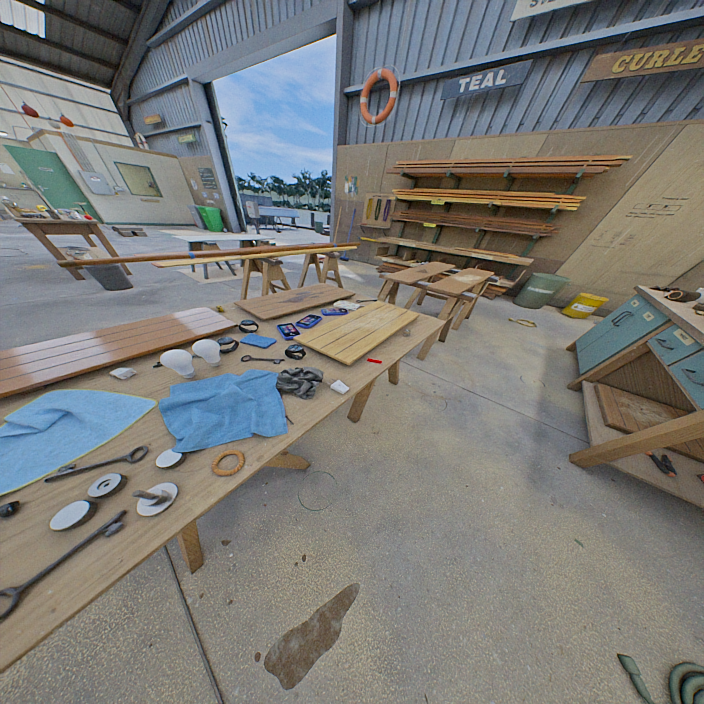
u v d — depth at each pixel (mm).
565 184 2650
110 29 5288
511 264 3397
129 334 668
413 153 3353
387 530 821
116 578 269
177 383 554
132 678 530
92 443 406
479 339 2233
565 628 654
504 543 817
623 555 816
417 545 791
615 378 1475
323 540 780
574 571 766
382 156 3618
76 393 499
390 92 3089
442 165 2900
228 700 517
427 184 3470
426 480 989
